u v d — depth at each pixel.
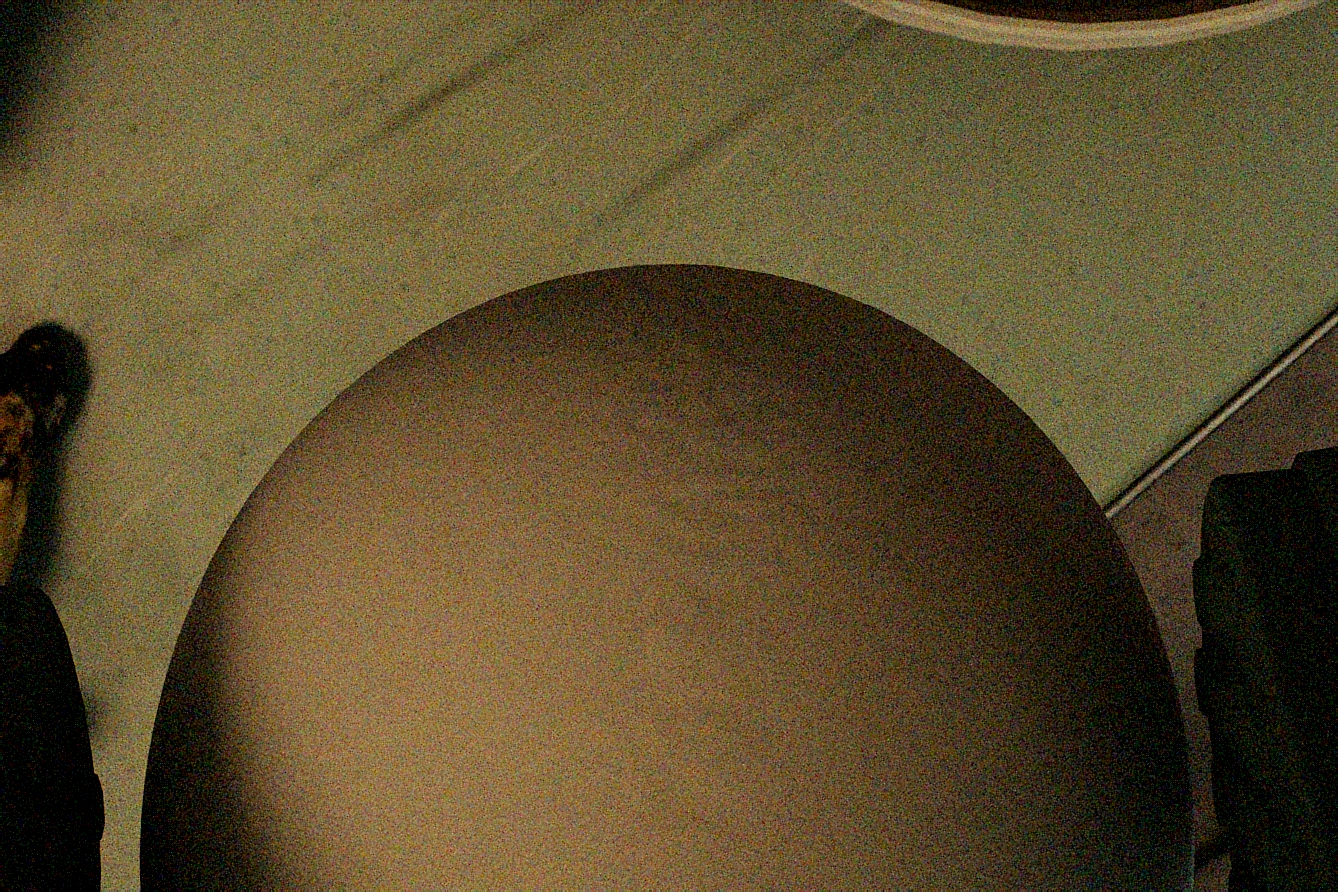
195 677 0.143
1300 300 0.480
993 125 0.476
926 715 0.132
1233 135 0.476
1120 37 0.369
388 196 0.478
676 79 0.475
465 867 0.127
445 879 0.128
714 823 0.127
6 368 0.473
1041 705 0.136
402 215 0.478
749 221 0.478
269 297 0.480
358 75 0.475
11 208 0.478
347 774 0.132
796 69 0.475
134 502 0.486
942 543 0.137
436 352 0.148
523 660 0.131
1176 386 0.483
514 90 0.475
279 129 0.476
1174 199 0.478
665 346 0.143
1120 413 0.483
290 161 0.477
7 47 0.474
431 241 0.479
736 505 0.135
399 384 0.147
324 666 0.135
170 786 0.142
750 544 0.134
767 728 0.129
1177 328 0.481
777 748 0.129
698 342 0.144
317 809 0.132
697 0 0.473
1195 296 0.480
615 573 0.133
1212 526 0.141
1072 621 0.140
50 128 0.476
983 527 0.140
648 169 0.477
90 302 0.480
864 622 0.133
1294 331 0.481
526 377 0.143
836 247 0.479
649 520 0.135
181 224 0.478
